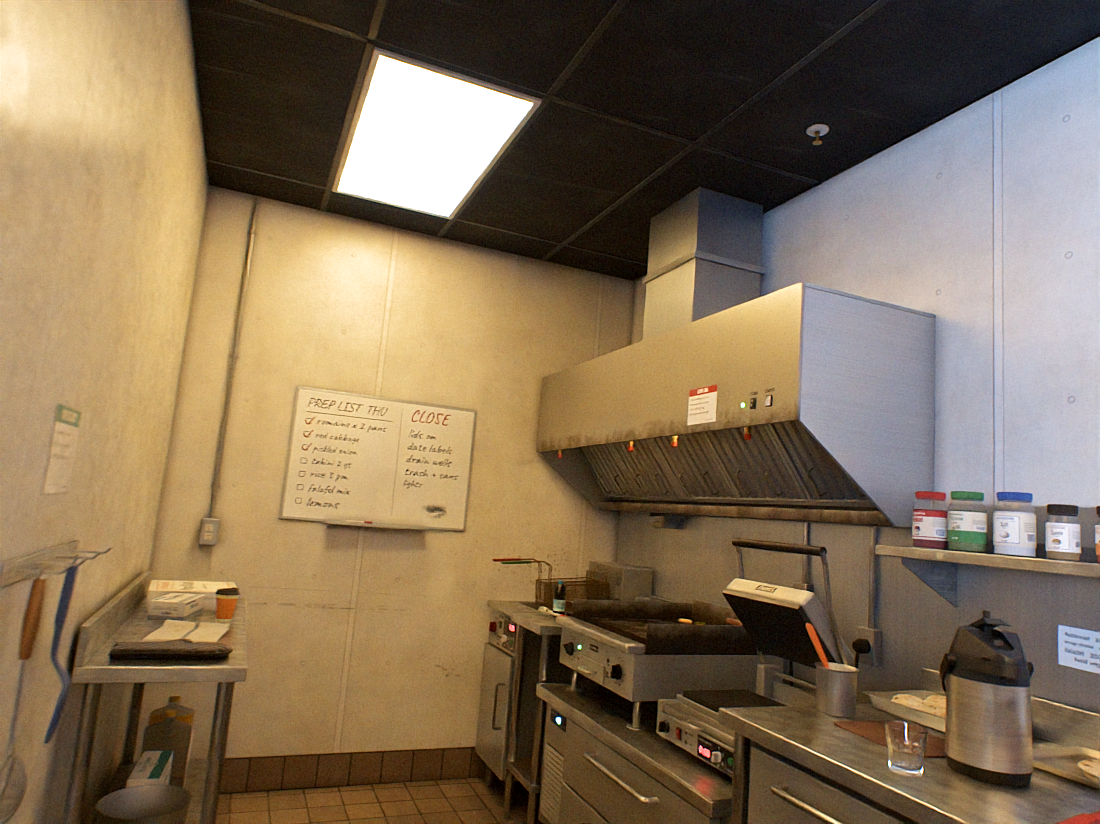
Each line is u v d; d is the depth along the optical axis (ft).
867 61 7.128
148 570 10.429
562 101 8.238
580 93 8.072
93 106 4.294
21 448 3.836
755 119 8.294
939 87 7.438
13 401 3.605
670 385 9.057
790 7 6.484
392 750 11.627
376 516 11.848
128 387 6.757
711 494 10.324
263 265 11.567
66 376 4.531
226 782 10.650
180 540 10.740
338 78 8.166
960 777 4.881
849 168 9.297
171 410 10.516
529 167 9.900
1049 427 6.484
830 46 6.956
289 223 11.786
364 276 12.179
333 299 11.943
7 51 2.940
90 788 7.845
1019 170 7.067
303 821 9.952
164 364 9.054
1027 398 6.703
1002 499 6.162
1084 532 6.092
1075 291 6.427
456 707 12.090
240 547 11.046
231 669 6.240
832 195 9.434
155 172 6.605
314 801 10.631
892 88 7.517
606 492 12.977
